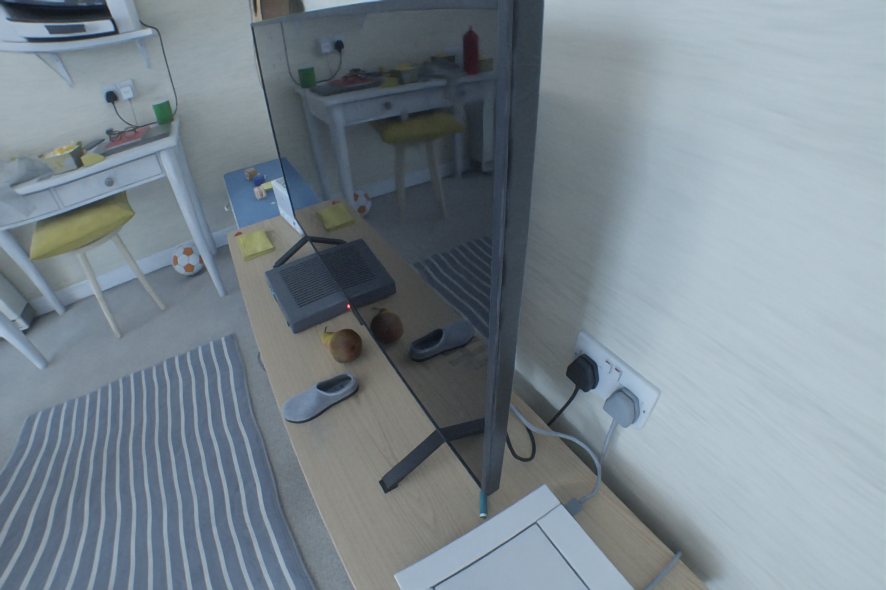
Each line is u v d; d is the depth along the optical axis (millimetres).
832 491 307
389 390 745
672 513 525
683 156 352
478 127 248
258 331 878
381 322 656
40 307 1612
